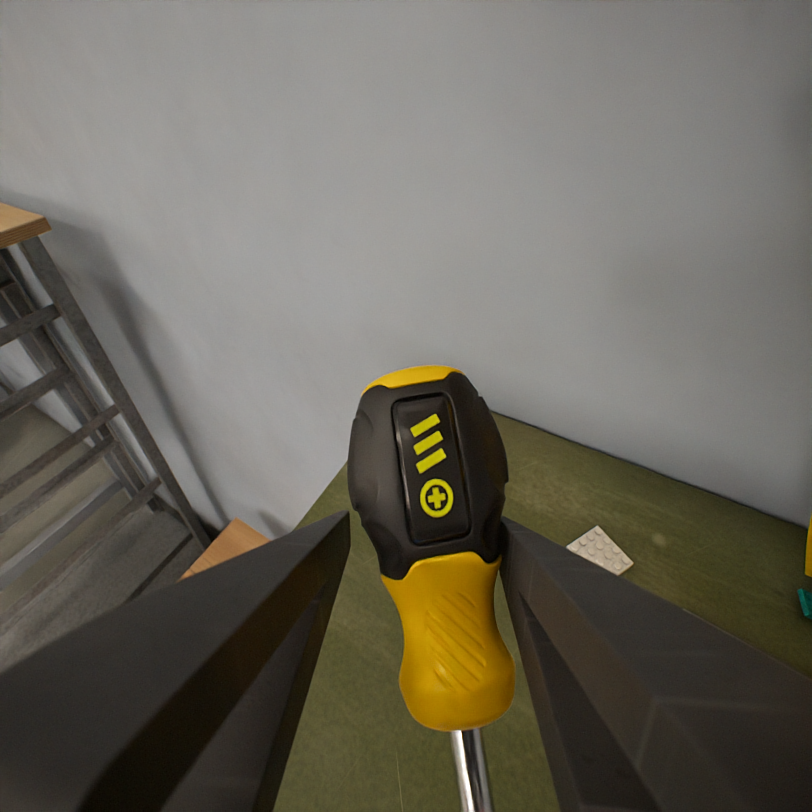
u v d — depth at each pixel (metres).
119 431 1.307
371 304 0.426
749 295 0.252
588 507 0.328
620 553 0.297
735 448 0.306
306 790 0.222
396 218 0.356
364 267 0.405
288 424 0.665
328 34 0.304
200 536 1.119
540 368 0.359
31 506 0.970
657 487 0.337
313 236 0.419
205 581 0.064
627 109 0.236
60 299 0.693
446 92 0.282
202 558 0.860
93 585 1.130
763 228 0.233
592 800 0.060
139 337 0.806
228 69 0.367
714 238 0.247
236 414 0.753
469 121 0.284
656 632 0.053
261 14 0.323
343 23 0.294
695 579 0.284
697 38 0.209
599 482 0.344
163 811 0.061
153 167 0.498
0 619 0.776
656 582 0.285
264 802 0.064
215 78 0.379
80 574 1.156
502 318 0.353
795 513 0.308
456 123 0.289
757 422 0.288
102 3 0.405
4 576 1.144
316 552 0.081
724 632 0.053
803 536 0.301
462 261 0.344
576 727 0.067
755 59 0.203
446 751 0.229
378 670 0.259
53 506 1.517
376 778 0.223
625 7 0.216
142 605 0.056
